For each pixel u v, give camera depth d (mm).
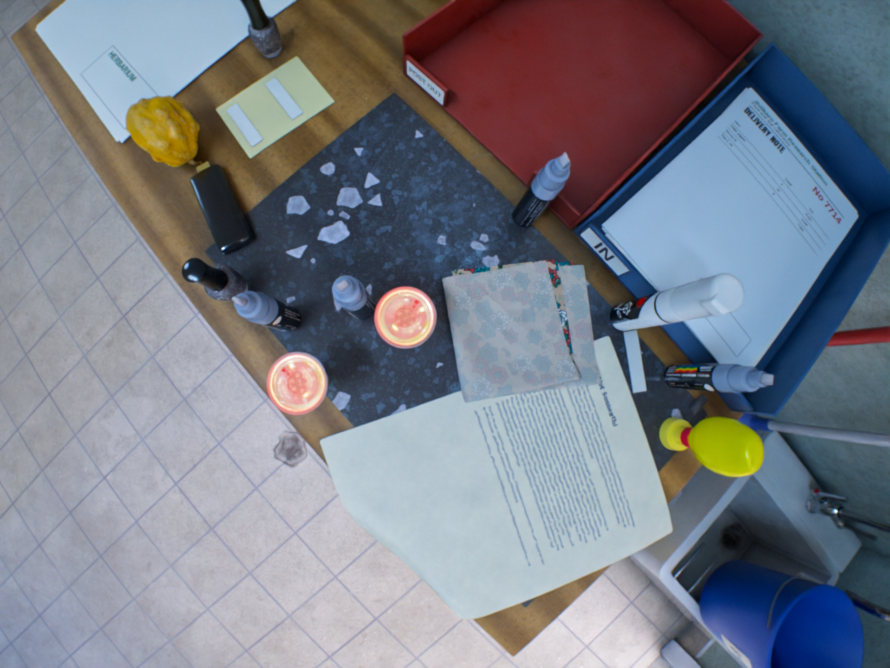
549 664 1074
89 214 1266
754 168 380
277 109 392
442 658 1078
